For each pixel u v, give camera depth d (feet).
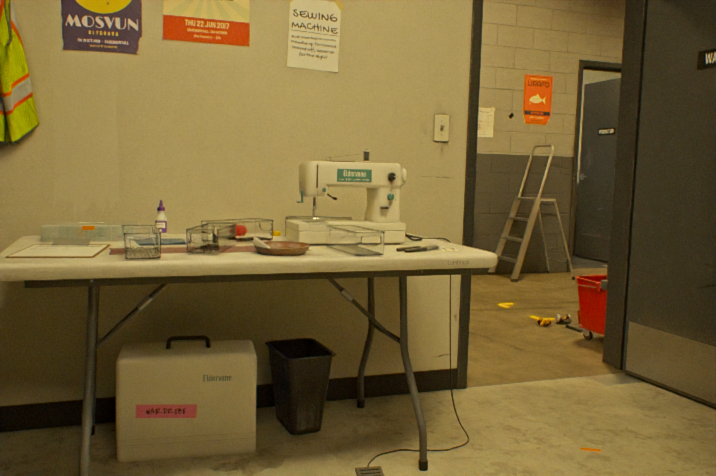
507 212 21.941
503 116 21.520
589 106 26.607
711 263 9.597
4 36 7.416
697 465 7.722
